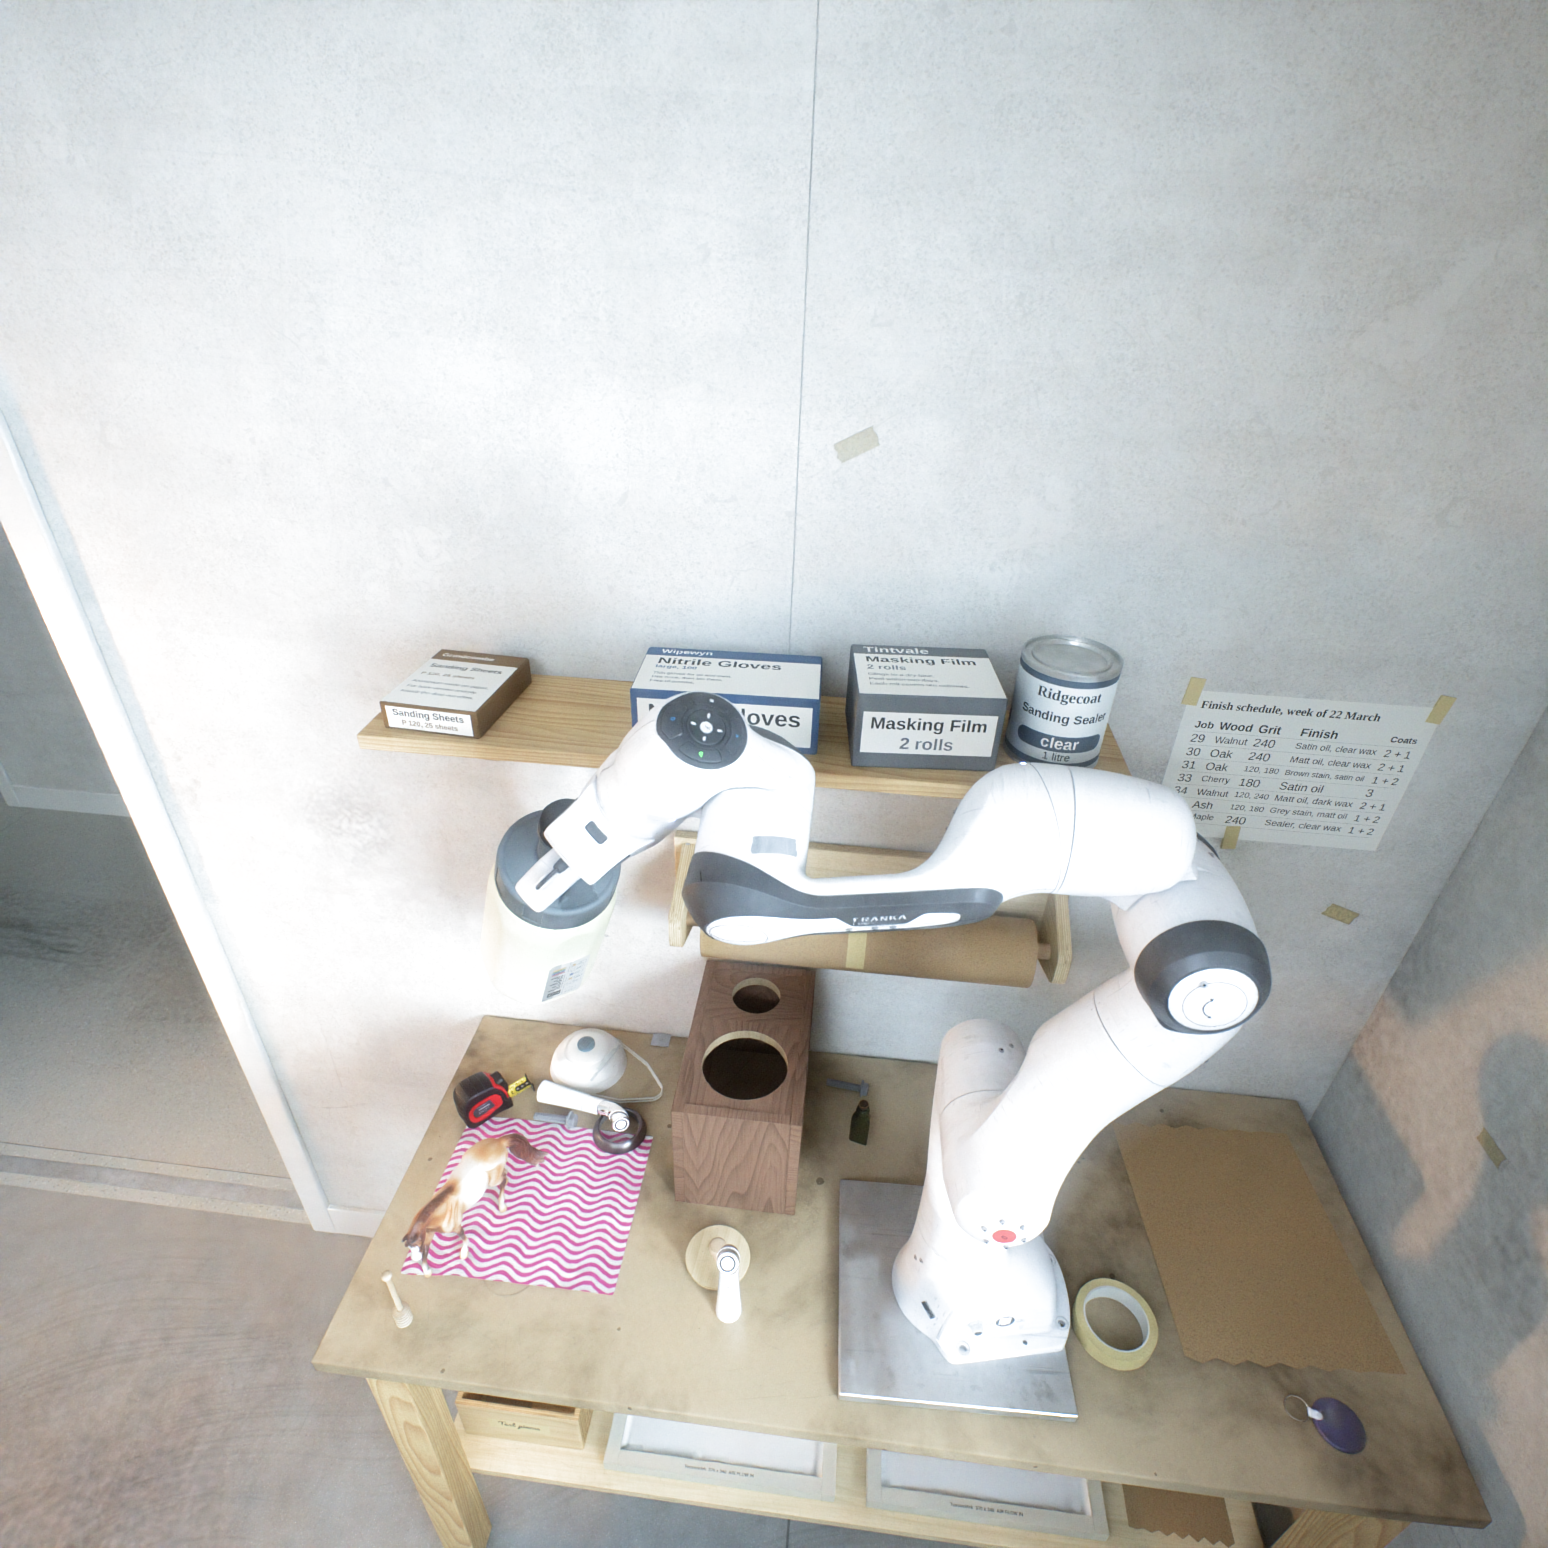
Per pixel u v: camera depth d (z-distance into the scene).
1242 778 1.120
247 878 1.415
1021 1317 1.063
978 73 0.780
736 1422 1.016
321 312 0.947
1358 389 0.877
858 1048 1.468
